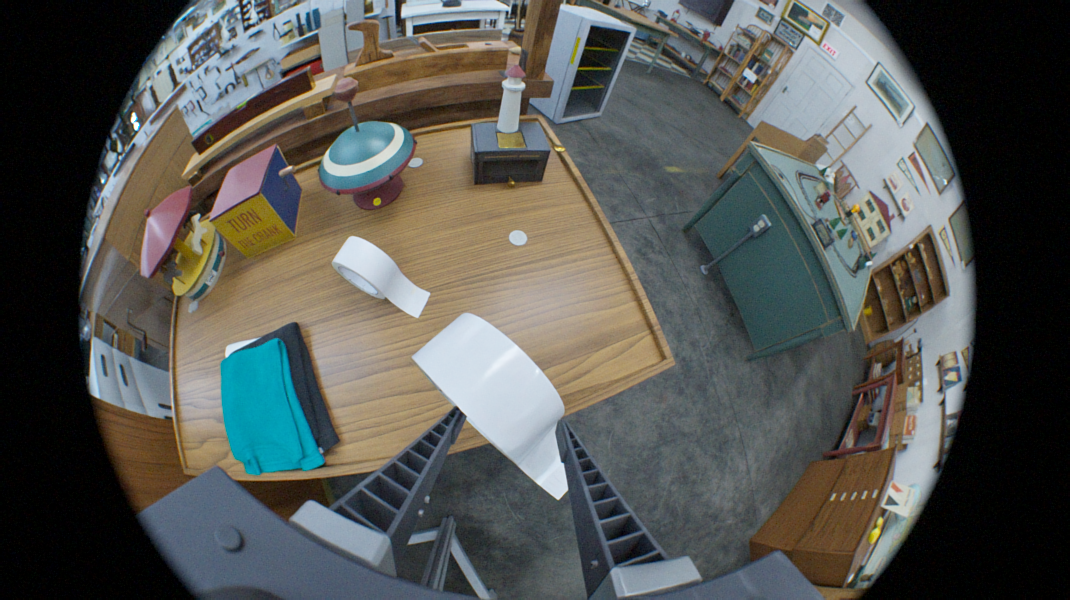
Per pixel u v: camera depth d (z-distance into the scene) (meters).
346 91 0.247
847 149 1.501
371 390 0.332
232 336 0.303
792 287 0.945
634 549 0.060
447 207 0.459
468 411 0.120
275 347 0.282
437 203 0.460
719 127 2.524
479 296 0.408
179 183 0.290
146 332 0.267
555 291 0.430
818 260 0.774
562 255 0.457
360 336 0.356
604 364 0.398
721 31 2.458
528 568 0.792
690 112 2.474
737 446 1.108
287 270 0.368
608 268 0.462
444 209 0.457
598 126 1.888
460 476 0.925
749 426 1.160
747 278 1.214
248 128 0.331
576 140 1.757
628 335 0.421
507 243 0.449
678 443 1.088
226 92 0.927
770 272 1.061
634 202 1.601
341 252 0.308
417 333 0.373
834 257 0.769
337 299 0.369
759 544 0.773
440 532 0.690
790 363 1.373
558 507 0.924
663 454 1.060
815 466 1.006
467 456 0.961
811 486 0.867
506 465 0.970
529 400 0.132
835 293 0.688
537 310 0.414
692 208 1.702
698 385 1.213
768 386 1.275
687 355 1.266
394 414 0.326
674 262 1.474
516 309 0.409
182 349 0.252
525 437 0.132
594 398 0.365
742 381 1.260
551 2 0.356
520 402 0.130
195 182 0.303
